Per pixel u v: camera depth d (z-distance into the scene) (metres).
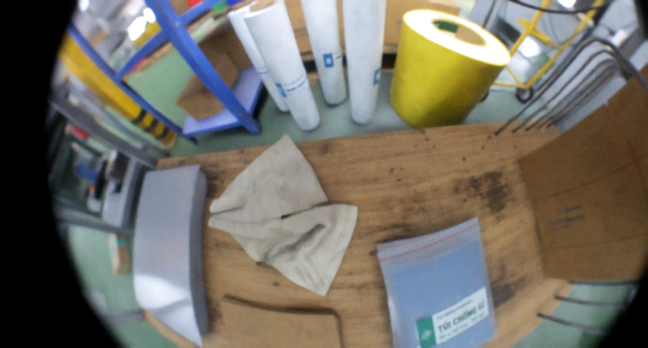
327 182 0.345
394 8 0.567
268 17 0.246
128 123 0.823
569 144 0.192
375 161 0.367
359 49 0.356
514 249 0.241
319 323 0.188
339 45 0.484
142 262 0.151
